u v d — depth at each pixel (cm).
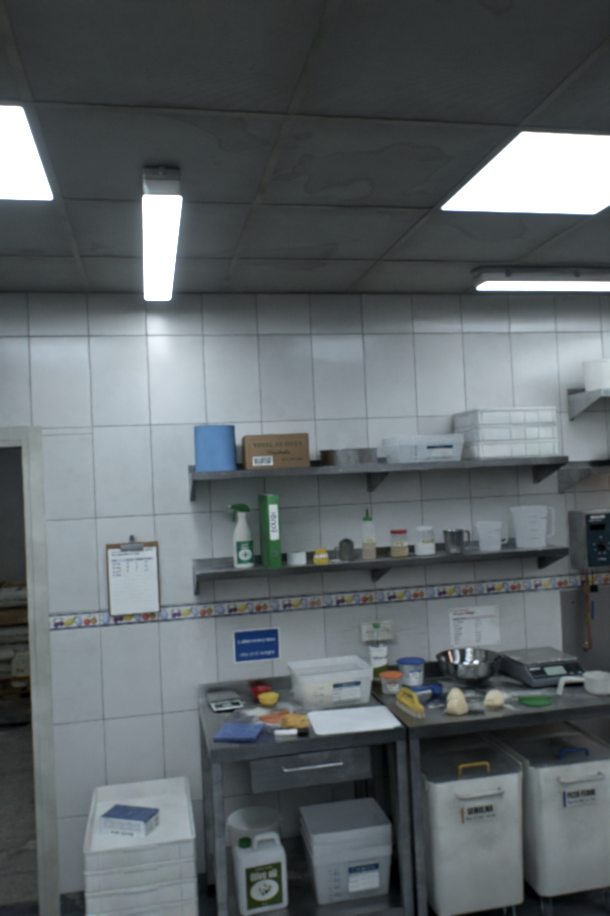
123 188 224.8
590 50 161.3
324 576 361.6
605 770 312.3
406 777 292.9
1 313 336.5
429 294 376.9
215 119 184.5
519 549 359.4
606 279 341.1
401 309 373.7
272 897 292.7
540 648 369.8
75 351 342.3
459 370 378.7
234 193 232.7
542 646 382.7
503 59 163.3
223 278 330.5
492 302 383.5
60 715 335.9
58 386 340.3
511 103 183.2
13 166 205.7
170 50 154.1
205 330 354.2
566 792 308.6
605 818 312.2
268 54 157.2
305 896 302.1
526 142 205.5
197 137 193.7
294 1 140.1
